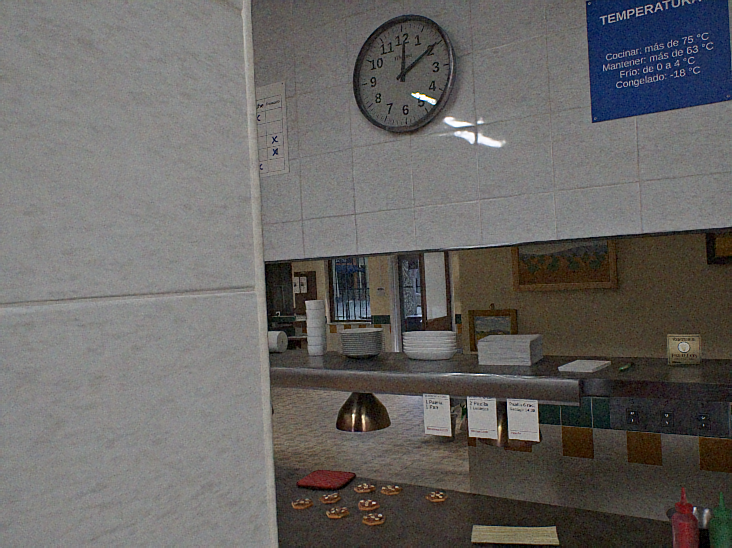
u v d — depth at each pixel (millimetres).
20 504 296
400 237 1808
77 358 324
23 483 298
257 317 446
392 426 6958
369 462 5645
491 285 3236
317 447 6241
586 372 1515
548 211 1586
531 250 3106
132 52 363
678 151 1430
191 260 395
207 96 414
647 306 2854
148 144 370
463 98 1698
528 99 1606
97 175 339
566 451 3055
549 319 3086
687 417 1338
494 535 1810
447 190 1729
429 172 1755
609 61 1499
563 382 1448
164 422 371
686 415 1339
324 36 1929
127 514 346
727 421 1299
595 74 1516
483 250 3255
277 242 2044
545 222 1591
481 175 1676
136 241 360
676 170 1433
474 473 3306
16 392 297
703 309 2737
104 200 343
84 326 329
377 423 1905
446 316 9475
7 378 293
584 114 1536
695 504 2768
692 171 1416
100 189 341
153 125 374
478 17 1671
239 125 439
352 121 1884
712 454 2730
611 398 1417
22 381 299
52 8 321
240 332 430
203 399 398
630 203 1486
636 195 1478
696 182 1413
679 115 1428
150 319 365
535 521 1917
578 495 3030
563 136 1563
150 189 370
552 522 1903
